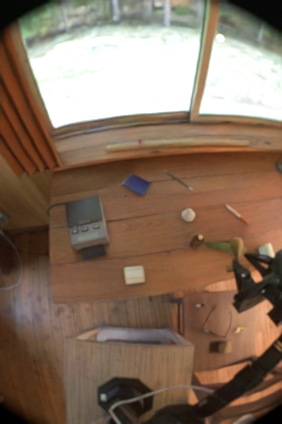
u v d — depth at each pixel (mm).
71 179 933
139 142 866
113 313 1371
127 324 1338
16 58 369
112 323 1341
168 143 877
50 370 1164
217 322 923
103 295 729
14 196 1143
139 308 1384
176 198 883
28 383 1088
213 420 353
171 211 860
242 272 348
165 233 822
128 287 741
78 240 726
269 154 996
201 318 937
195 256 783
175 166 951
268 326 1264
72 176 939
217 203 872
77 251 797
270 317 275
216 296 980
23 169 849
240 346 856
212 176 928
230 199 879
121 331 1187
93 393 553
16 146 694
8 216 1340
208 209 861
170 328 1320
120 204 876
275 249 779
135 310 1379
